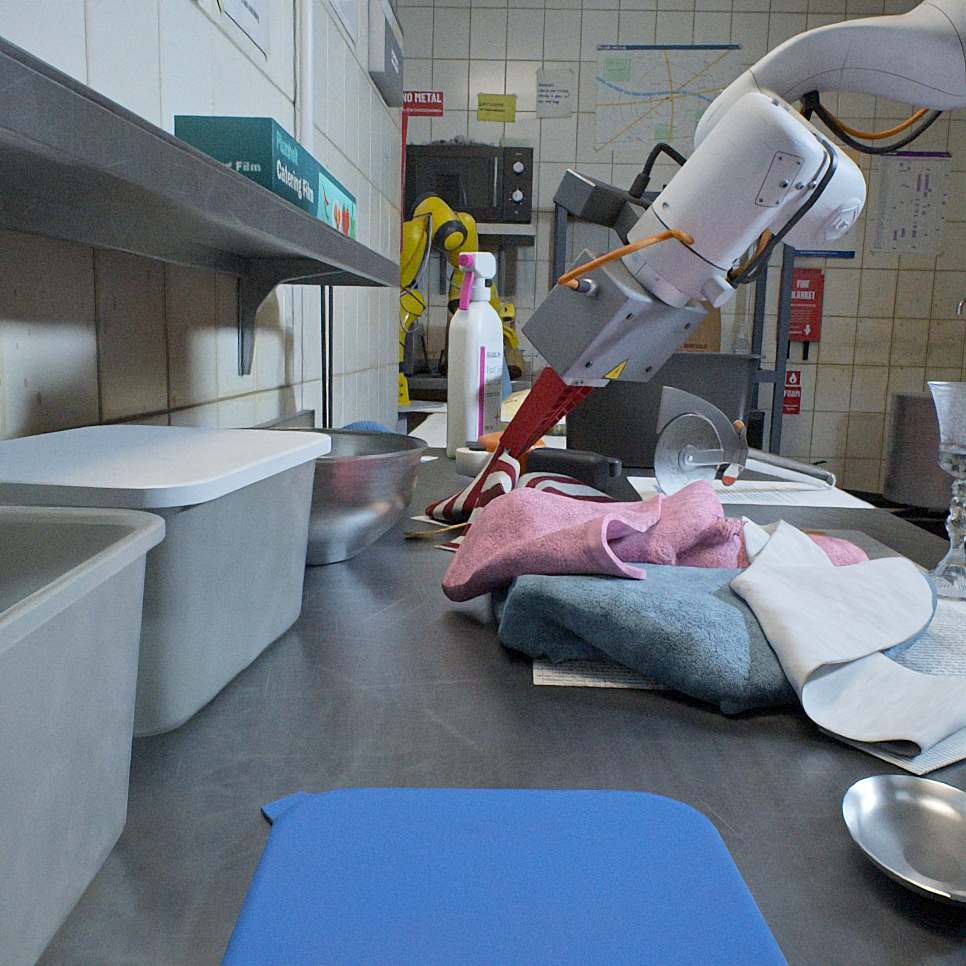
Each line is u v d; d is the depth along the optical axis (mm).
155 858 301
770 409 4188
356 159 1915
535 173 4071
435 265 4146
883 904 287
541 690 454
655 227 691
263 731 399
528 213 3695
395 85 2183
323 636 525
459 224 2990
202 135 791
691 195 672
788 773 373
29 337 669
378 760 375
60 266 711
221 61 1063
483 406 1274
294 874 280
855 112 3985
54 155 349
